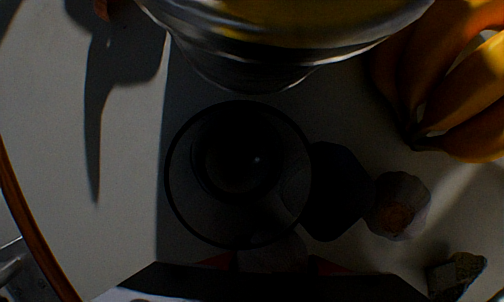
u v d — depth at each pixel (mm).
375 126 206
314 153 169
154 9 68
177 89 194
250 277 106
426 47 147
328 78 201
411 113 181
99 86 190
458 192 217
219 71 133
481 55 128
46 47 183
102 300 69
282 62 83
